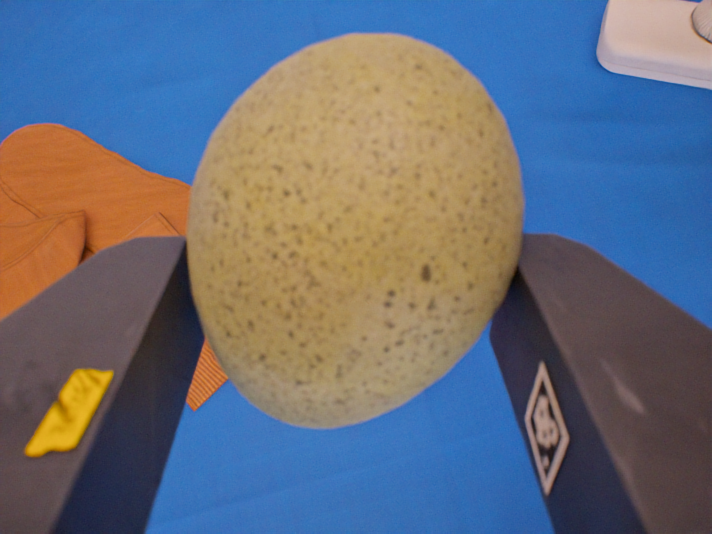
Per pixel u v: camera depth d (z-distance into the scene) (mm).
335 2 422
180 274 111
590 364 84
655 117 366
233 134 93
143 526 89
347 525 305
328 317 88
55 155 399
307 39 414
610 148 362
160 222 360
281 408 108
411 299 87
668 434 73
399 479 310
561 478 86
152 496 93
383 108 84
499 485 304
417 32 406
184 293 113
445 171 85
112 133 403
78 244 360
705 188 347
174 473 322
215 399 334
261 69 409
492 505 301
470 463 309
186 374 114
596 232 345
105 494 75
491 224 91
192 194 101
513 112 377
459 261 88
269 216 86
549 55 389
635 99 372
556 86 381
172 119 402
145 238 116
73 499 66
